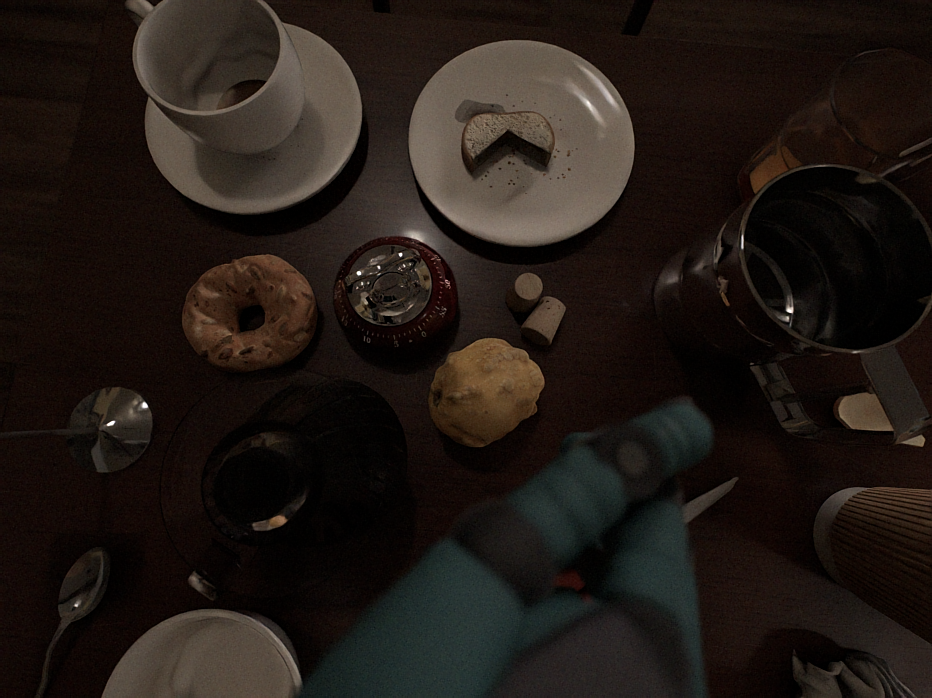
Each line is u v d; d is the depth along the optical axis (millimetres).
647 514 92
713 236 234
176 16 249
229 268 262
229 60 282
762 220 266
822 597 264
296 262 292
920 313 198
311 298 268
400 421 277
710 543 268
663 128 312
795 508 272
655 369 285
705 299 235
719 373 285
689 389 283
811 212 244
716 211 303
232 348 255
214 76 283
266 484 270
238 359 256
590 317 290
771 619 262
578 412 280
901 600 211
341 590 261
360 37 320
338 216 298
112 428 264
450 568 69
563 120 301
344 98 294
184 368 280
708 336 249
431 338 259
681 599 74
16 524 264
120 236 293
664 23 1195
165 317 285
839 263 249
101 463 265
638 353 286
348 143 285
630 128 291
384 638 61
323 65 298
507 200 291
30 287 1051
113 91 310
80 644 254
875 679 239
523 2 1199
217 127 238
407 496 270
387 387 280
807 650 259
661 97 316
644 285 294
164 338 283
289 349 262
